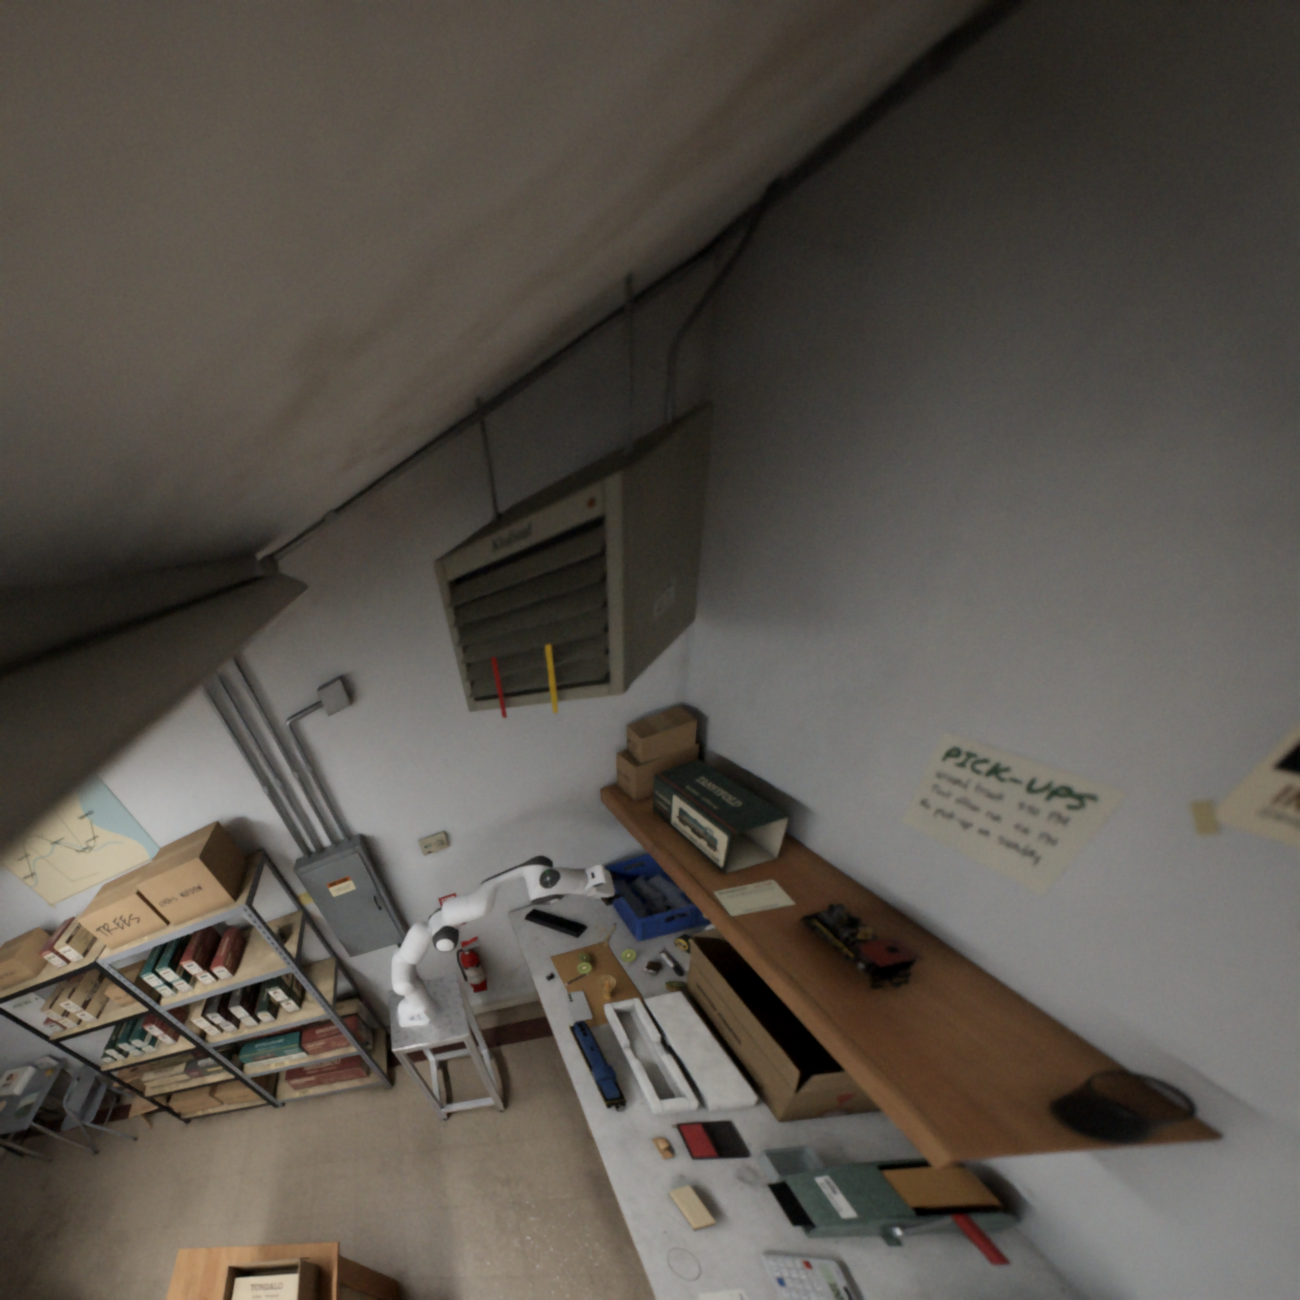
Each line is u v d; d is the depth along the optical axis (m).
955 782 0.831
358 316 0.263
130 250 0.134
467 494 1.251
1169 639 0.554
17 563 0.290
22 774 0.195
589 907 2.126
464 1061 2.830
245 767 1.857
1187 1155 0.681
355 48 0.120
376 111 0.142
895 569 0.820
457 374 0.582
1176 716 0.566
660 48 0.203
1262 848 0.535
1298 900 0.522
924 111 0.615
